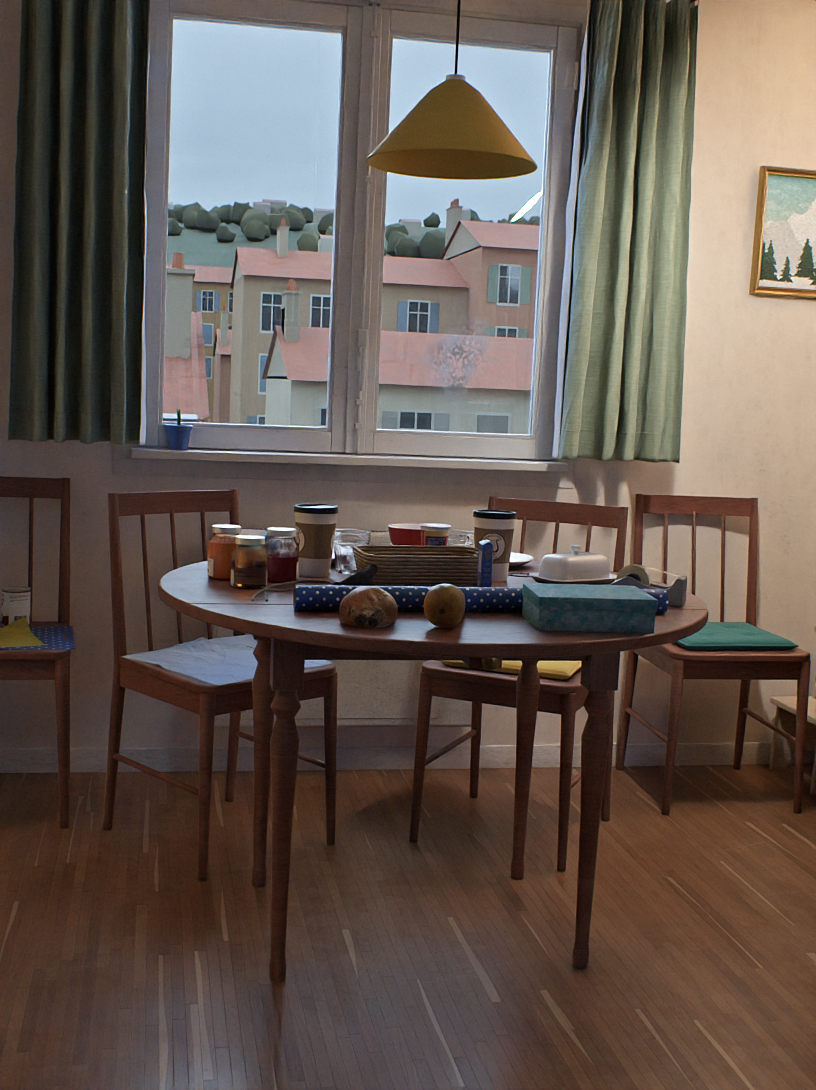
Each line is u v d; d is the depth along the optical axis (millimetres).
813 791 3834
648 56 3636
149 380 3643
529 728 3020
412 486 3830
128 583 3717
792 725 4074
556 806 3633
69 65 3312
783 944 2758
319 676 3150
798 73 3882
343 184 3670
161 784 3675
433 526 2750
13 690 3696
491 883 3042
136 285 3540
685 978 2578
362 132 3649
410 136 2416
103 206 3493
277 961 2486
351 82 3638
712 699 4092
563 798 3117
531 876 3097
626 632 2240
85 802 3488
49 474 3638
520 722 3022
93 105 3343
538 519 3548
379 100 3658
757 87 3864
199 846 2972
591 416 3807
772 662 3595
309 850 3207
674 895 3012
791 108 3892
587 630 2230
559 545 3935
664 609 2426
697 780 3935
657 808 3651
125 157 3377
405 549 2711
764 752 4138
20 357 3509
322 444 3754
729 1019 2410
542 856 3234
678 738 4088
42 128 3338
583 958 2599
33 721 3718
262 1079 2134
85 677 3729
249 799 3579
